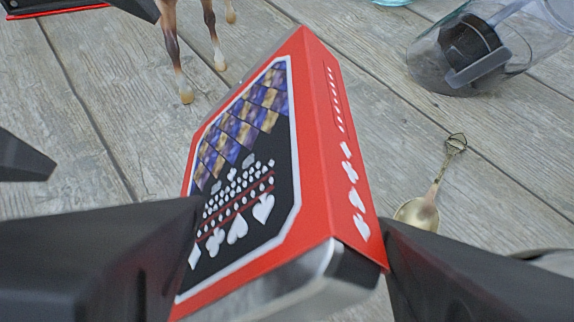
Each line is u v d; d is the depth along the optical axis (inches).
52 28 13.93
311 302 2.90
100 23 14.08
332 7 14.47
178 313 3.77
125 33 13.61
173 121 10.68
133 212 2.62
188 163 5.74
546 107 10.73
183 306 3.75
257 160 4.02
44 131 10.53
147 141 10.21
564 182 9.08
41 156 2.82
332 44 12.91
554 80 11.47
